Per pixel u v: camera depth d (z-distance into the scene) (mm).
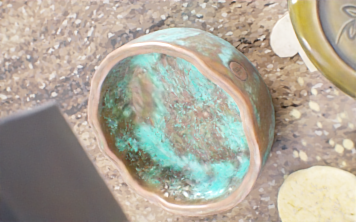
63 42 649
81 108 672
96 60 641
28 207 71
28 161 77
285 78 566
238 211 641
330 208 585
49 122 90
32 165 78
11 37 674
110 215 91
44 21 649
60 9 635
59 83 672
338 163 577
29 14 653
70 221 78
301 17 441
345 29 431
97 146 683
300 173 588
